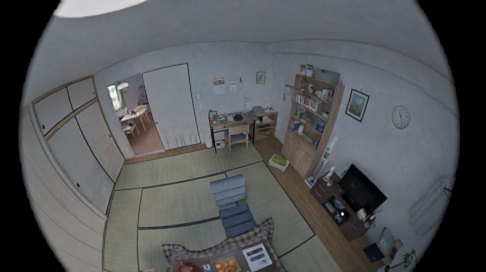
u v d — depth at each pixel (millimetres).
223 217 1532
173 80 2212
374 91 868
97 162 1406
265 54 2542
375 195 789
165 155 2775
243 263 800
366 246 669
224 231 1422
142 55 1669
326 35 987
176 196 1870
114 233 939
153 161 2570
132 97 4466
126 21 395
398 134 629
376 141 950
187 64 2154
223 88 2664
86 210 696
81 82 936
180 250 1029
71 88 690
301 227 1375
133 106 4554
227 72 2507
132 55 1507
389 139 760
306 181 2058
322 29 837
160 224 1379
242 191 1640
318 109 1692
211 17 825
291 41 1736
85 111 1153
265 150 2936
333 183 1495
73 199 508
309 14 594
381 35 328
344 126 1433
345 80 1239
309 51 1482
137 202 1611
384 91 731
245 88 2840
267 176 2282
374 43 535
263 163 2580
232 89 2746
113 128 2048
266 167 2480
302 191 1923
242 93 2880
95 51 507
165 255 956
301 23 842
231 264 765
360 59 809
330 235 1138
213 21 943
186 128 2855
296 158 2255
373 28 324
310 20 707
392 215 530
